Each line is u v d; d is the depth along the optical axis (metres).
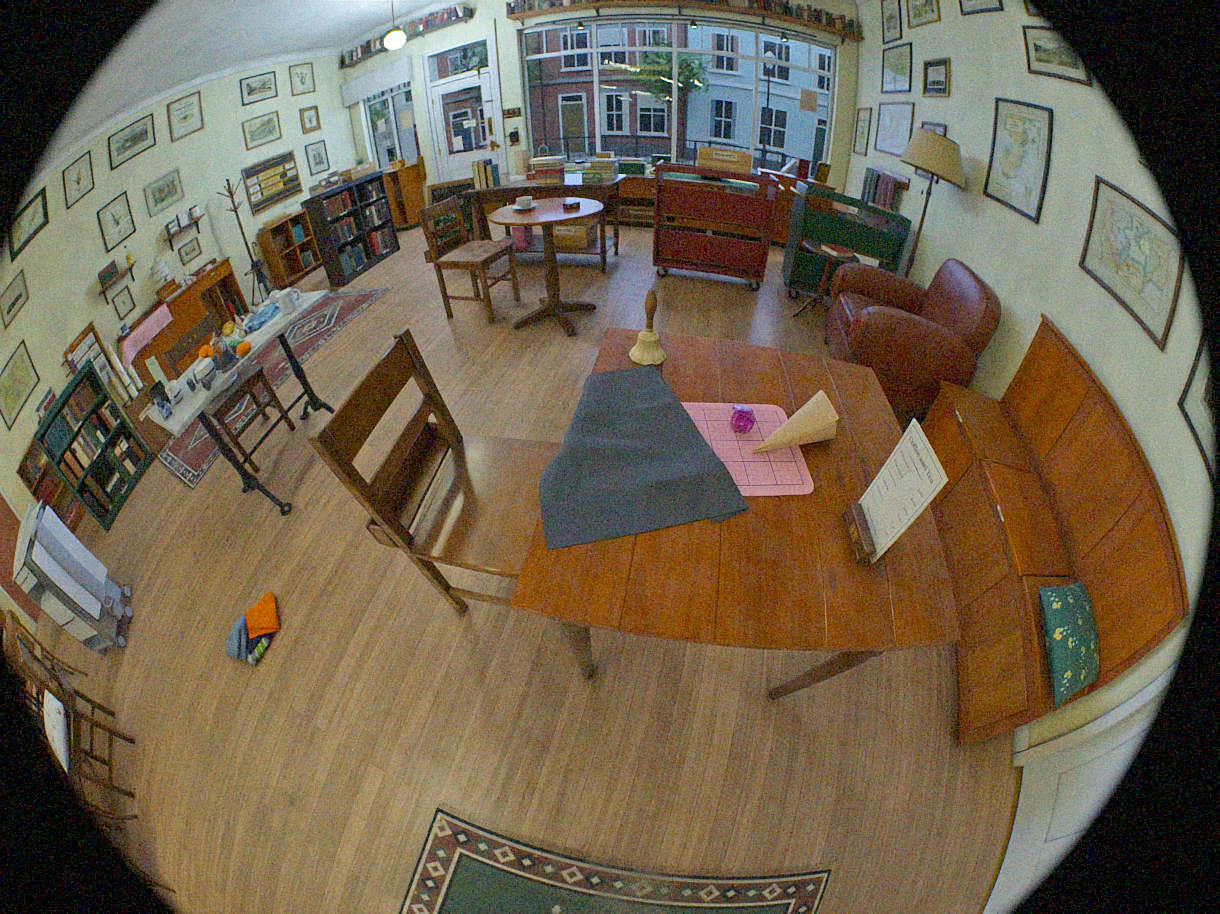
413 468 1.016
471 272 2.644
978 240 1.250
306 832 0.560
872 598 0.444
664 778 0.816
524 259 3.344
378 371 0.761
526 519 0.902
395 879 0.525
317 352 2.466
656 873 0.601
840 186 3.339
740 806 0.725
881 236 2.075
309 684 0.954
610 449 0.654
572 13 2.537
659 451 0.647
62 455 0.814
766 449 0.635
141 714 0.568
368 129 4.071
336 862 0.511
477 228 3.075
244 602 1.130
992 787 0.431
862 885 0.399
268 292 3.473
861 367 0.826
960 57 0.625
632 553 0.529
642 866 0.622
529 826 0.719
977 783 0.485
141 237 1.593
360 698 0.952
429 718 0.936
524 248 3.065
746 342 2.243
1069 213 0.449
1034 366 0.912
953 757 0.615
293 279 3.849
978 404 1.169
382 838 0.626
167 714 0.652
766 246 2.458
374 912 0.401
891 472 0.445
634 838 0.690
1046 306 0.794
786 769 0.780
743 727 0.897
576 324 2.416
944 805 0.494
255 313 1.396
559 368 2.088
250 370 1.524
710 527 0.550
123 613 0.839
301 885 0.381
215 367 1.011
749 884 0.526
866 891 0.372
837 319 1.875
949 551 1.102
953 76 0.818
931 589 0.433
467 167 4.396
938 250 1.715
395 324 2.616
